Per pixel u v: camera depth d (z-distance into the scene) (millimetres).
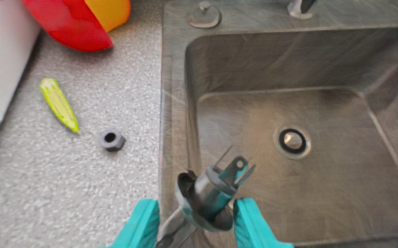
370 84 476
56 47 334
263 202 388
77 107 282
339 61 437
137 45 338
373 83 470
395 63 420
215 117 470
